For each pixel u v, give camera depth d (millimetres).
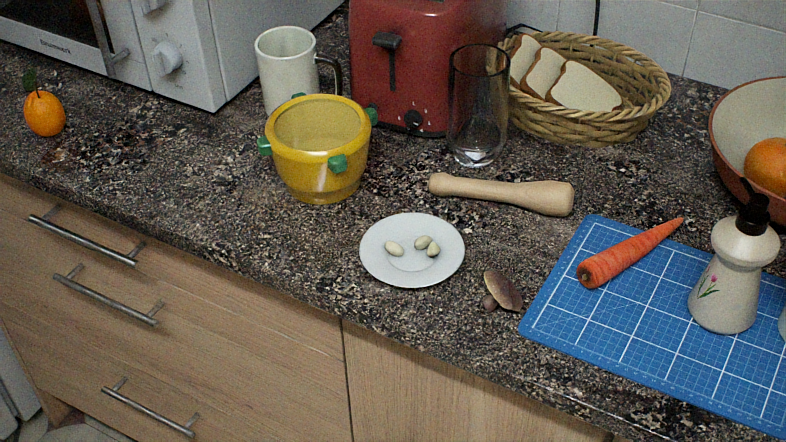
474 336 1003
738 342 986
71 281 1379
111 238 1306
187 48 1209
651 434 914
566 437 1062
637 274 1059
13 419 1936
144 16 1211
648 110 1177
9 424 1929
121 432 1998
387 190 1175
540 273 1067
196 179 1197
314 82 1248
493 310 1023
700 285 980
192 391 1511
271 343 1270
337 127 1186
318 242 1110
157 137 1261
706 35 1291
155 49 1210
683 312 1017
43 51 1383
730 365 965
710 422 919
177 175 1203
